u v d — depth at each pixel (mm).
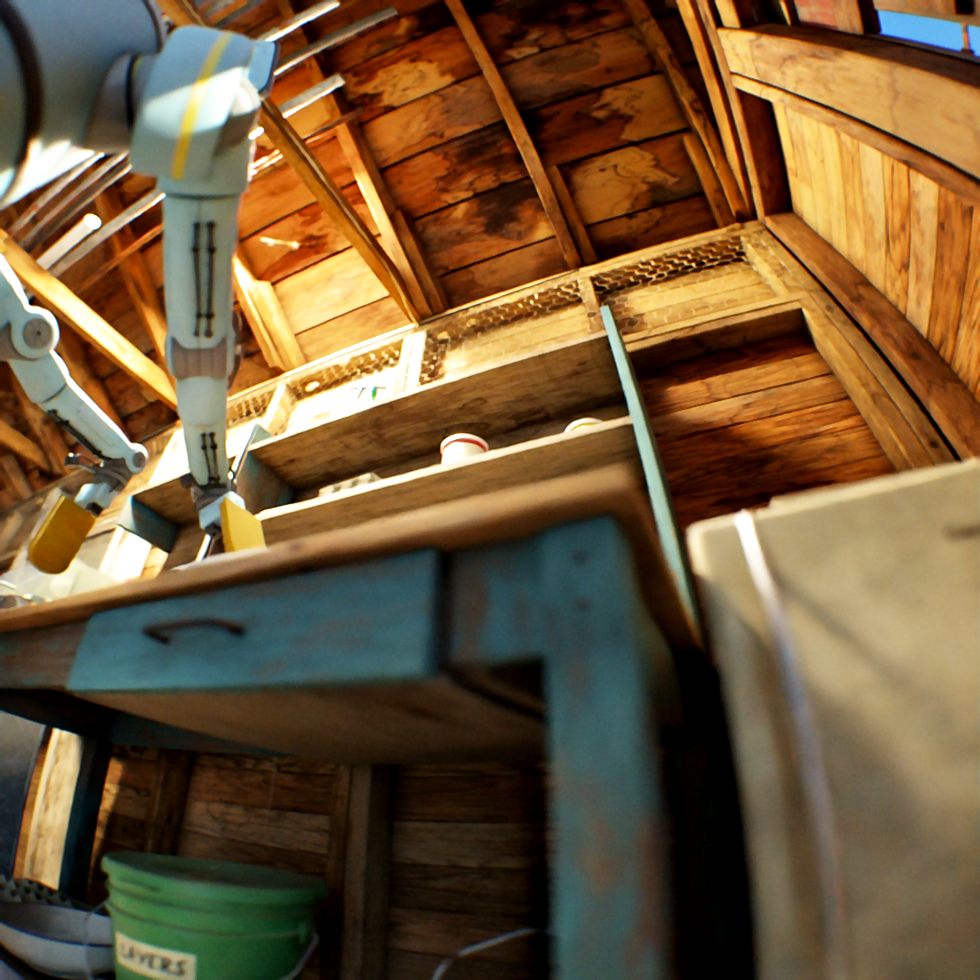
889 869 228
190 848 1066
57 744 1366
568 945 223
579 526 394
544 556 390
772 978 213
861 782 270
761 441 1157
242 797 1113
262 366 2272
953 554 326
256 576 489
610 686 312
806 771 260
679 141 1562
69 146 405
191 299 647
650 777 276
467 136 1711
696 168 1548
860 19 598
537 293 1754
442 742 619
